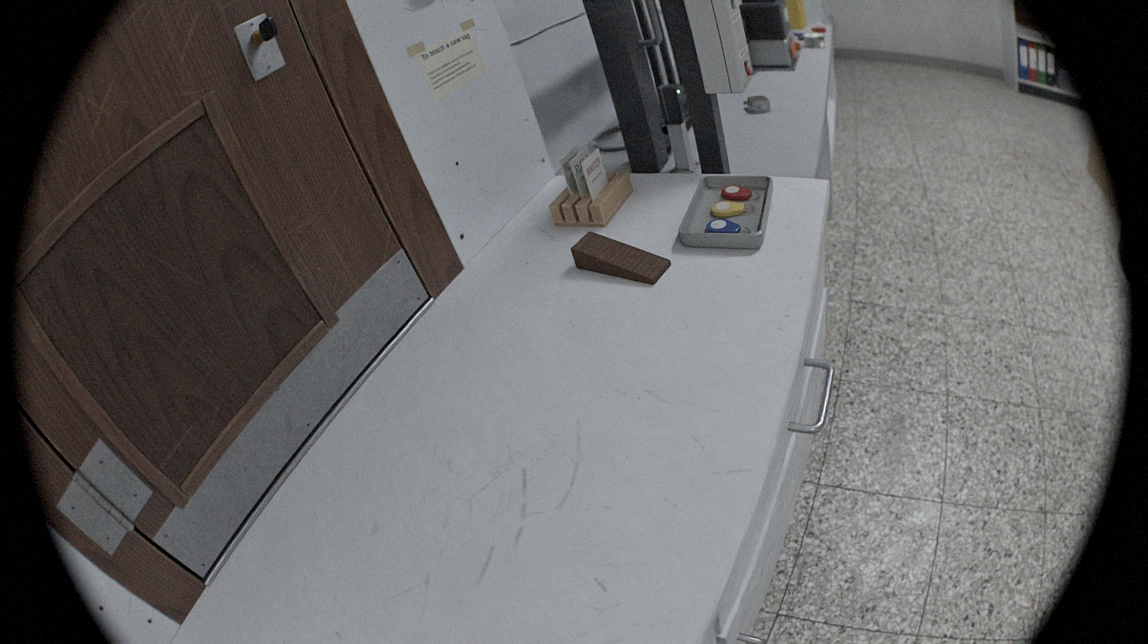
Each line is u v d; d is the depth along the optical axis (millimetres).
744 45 644
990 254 1233
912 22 2528
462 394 509
